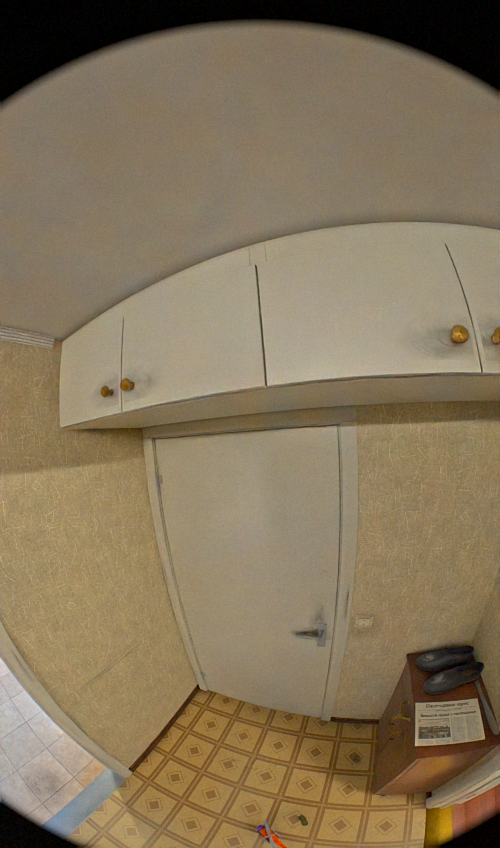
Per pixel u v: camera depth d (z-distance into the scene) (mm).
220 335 477
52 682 485
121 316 607
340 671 941
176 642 1269
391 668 854
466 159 114
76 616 715
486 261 261
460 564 737
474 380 359
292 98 94
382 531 855
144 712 837
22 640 459
